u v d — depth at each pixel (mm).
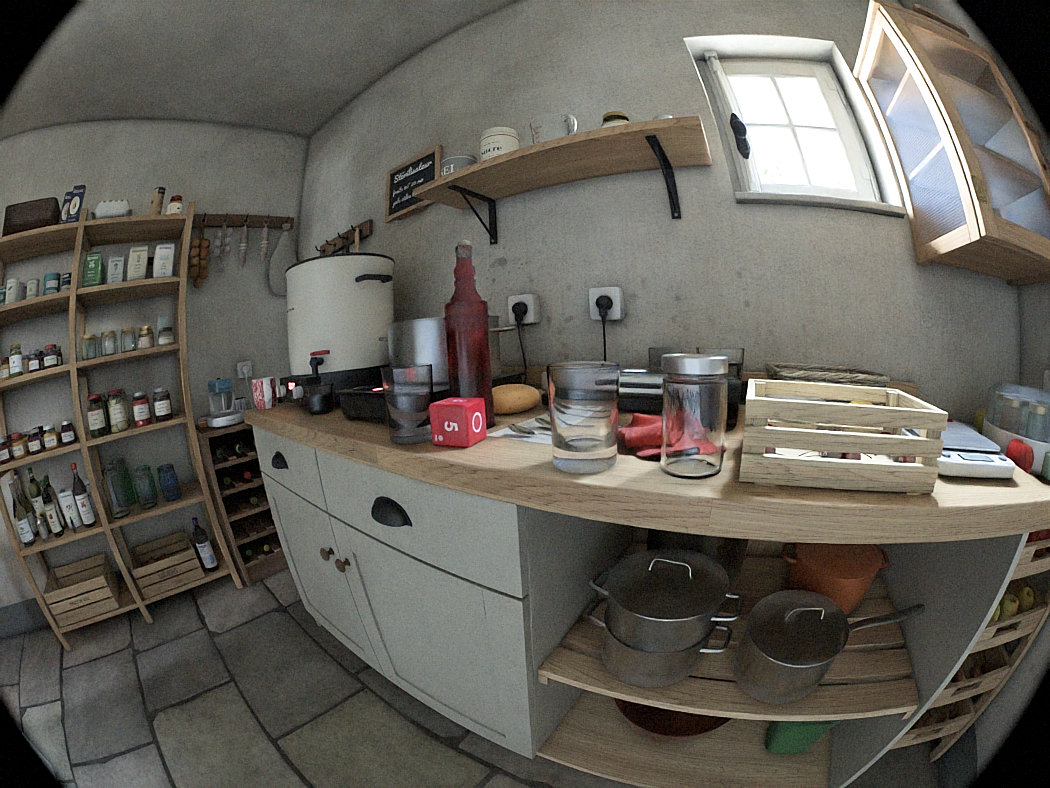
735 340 769
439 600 595
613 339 938
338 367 911
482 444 533
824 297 618
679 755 499
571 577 617
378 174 1315
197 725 454
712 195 719
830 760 278
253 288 1578
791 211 615
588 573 690
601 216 888
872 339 557
